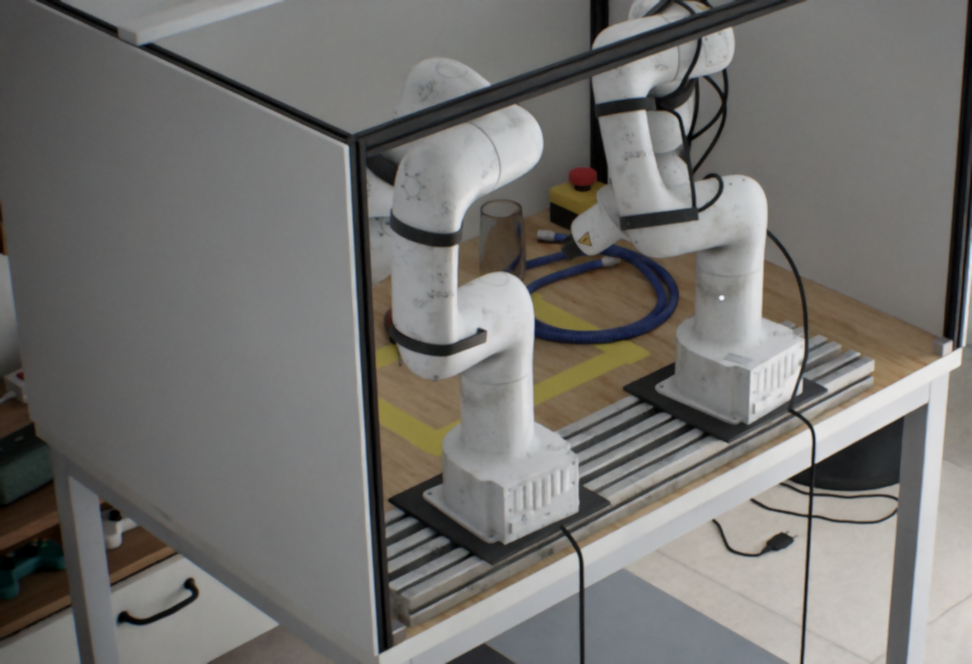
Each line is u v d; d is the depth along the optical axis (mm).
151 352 2587
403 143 2226
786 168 3191
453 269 2374
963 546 4237
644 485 2709
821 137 3122
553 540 2633
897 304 3128
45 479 3403
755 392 2789
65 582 3503
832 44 3047
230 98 2287
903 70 2974
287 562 2528
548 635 3597
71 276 2667
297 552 2504
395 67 3113
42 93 2568
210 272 2432
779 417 2851
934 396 3083
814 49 3074
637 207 2680
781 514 4327
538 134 2418
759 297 2799
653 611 3655
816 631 4005
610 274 3242
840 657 3940
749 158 3236
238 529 2583
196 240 2430
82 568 2969
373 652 2461
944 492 4397
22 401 3623
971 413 4654
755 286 2781
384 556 2418
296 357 2365
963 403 4688
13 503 3375
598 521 2672
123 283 2580
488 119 2387
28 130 2623
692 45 2694
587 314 3139
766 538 4256
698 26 2467
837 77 3062
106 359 2674
